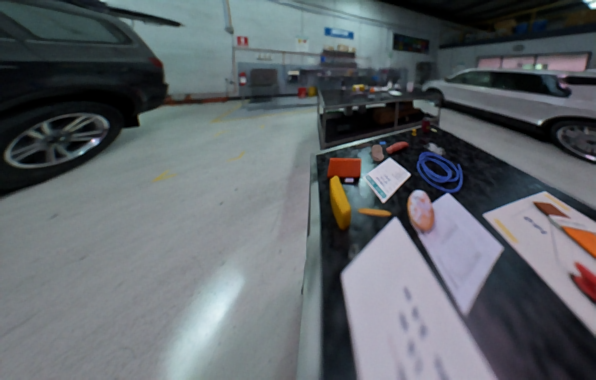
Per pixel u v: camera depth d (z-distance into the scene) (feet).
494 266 1.342
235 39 13.516
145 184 4.982
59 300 3.092
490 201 1.902
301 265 3.039
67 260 3.545
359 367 0.938
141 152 6.488
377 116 7.673
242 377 2.273
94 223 4.100
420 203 1.592
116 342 2.629
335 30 17.949
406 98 7.480
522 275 1.328
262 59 14.599
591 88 7.393
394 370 0.938
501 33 21.036
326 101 6.091
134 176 5.319
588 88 7.445
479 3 24.540
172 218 3.972
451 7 25.956
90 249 3.641
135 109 6.964
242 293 2.798
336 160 2.167
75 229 4.041
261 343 2.426
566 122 7.715
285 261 3.095
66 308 2.999
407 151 2.802
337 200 1.560
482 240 1.494
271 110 11.432
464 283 1.225
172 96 12.229
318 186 1.934
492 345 1.041
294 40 15.826
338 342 0.989
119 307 2.888
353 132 6.462
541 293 1.265
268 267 3.036
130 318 2.775
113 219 4.123
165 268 3.186
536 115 8.580
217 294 2.822
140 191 4.766
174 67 12.107
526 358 1.035
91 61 5.867
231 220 3.808
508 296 1.214
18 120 4.994
